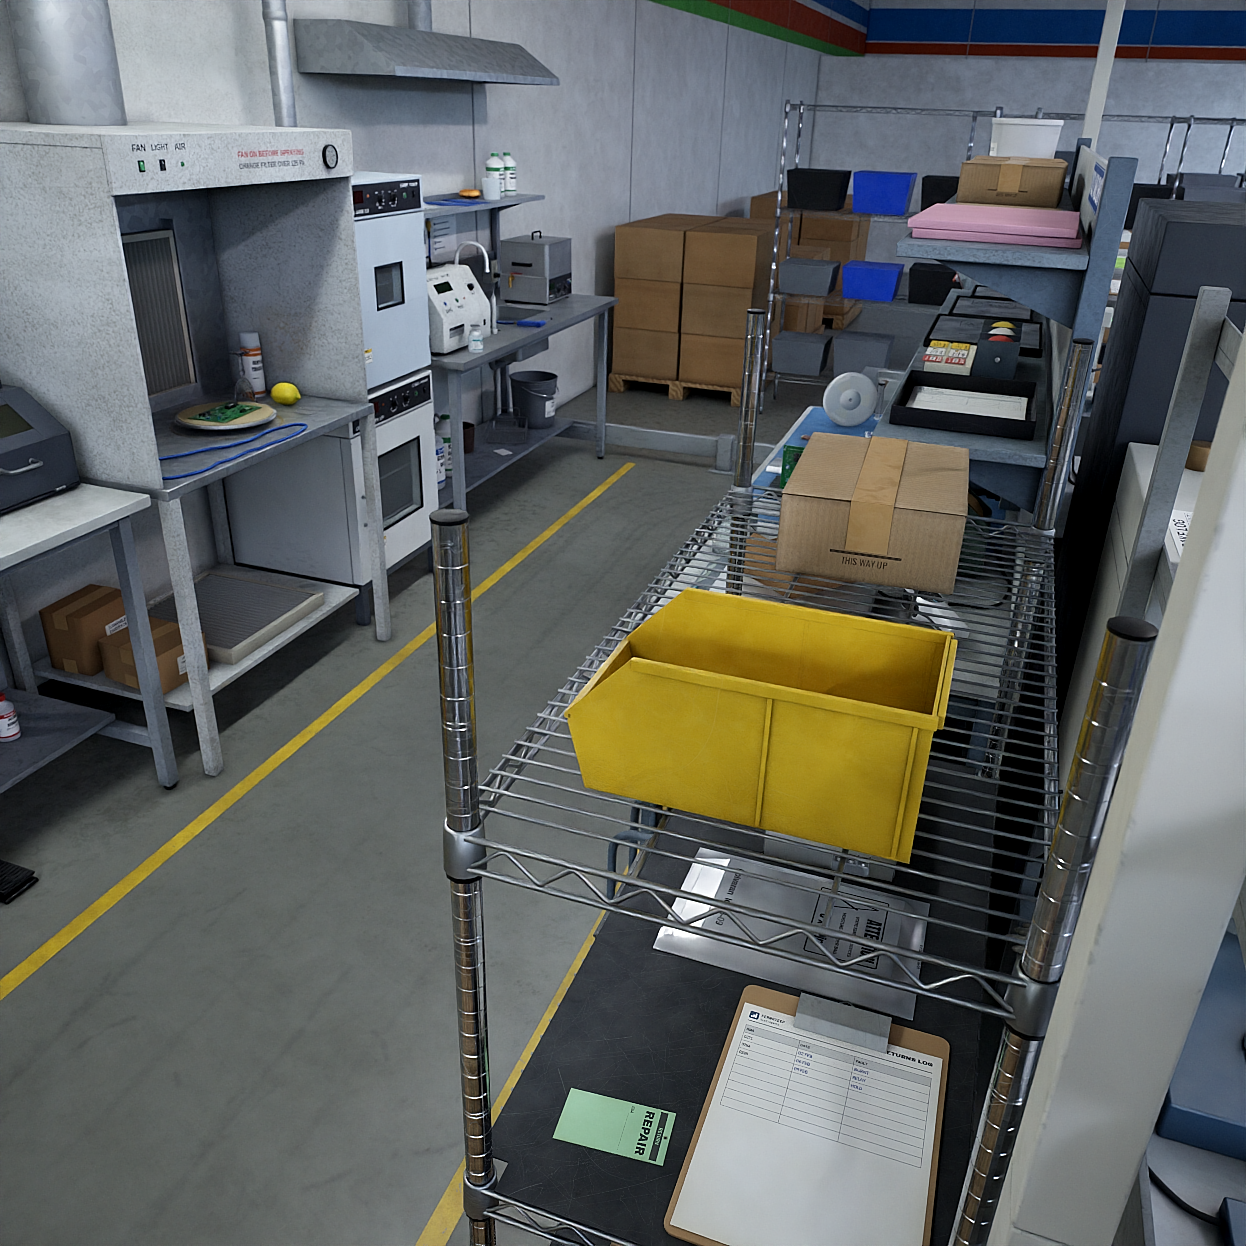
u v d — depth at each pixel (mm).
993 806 1543
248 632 3503
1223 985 1225
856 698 899
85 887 2706
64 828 2918
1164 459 1284
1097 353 3927
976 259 1683
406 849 2882
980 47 15405
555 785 863
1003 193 2489
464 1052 907
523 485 5636
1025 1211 623
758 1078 1093
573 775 3223
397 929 2604
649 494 5568
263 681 3678
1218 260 1773
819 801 790
